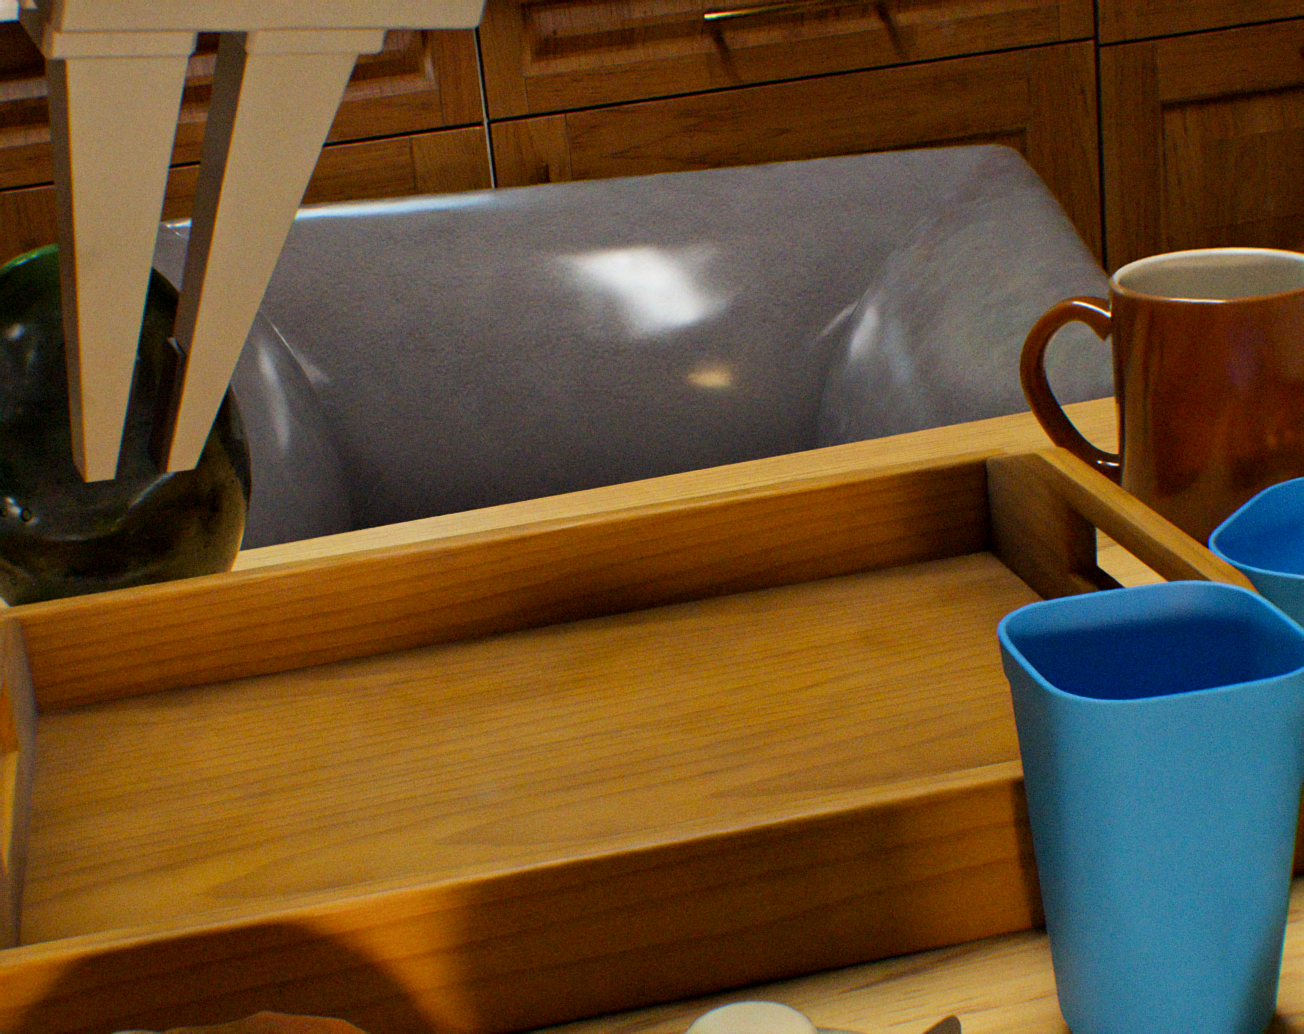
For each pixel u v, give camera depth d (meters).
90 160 0.455
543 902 0.568
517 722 0.738
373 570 0.795
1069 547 0.764
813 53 2.167
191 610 0.786
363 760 0.722
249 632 0.792
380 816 0.683
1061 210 1.542
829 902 0.586
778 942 0.586
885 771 0.679
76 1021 0.551
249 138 0.471
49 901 0.651
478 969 0.570
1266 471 0.831
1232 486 0.833
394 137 2.090
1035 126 2.248
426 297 1.723
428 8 0.444
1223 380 0.819
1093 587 0.751
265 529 1.496
